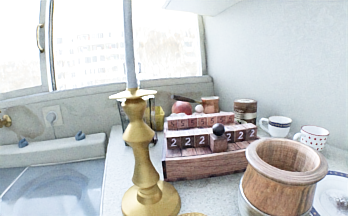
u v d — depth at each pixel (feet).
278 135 0.983
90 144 1.412
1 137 1.272
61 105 1.580
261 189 0.312
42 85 1.485
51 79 1.615
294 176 0.244
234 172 0.731
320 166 0.240
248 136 0.817
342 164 0.511
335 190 0.369
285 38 1.032
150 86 1.987
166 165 0.713
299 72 0.976
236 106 1.381
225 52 1.899
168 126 1.158
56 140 1.440
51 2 1.393
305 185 0.221
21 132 1.399
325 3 0.594
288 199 0.253
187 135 0.803
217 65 2.129
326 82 0.756
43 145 1.284
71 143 1.364
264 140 0.441
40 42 1.375
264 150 0.444
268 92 1.345
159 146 1.187
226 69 1.949
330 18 0.602
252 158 0.357
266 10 1.131
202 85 2.240
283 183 0.250
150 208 0.502
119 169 0.869
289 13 0.915
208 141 0.823
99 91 1.759
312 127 0.786
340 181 0.376
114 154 1.073
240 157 0.712
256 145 0.418
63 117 1.611
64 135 1.645
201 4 1.564
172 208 0.508
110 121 1.846
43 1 1.261
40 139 1.520
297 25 0.882
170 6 1.604
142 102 0.466
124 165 0.917
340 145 0.664
